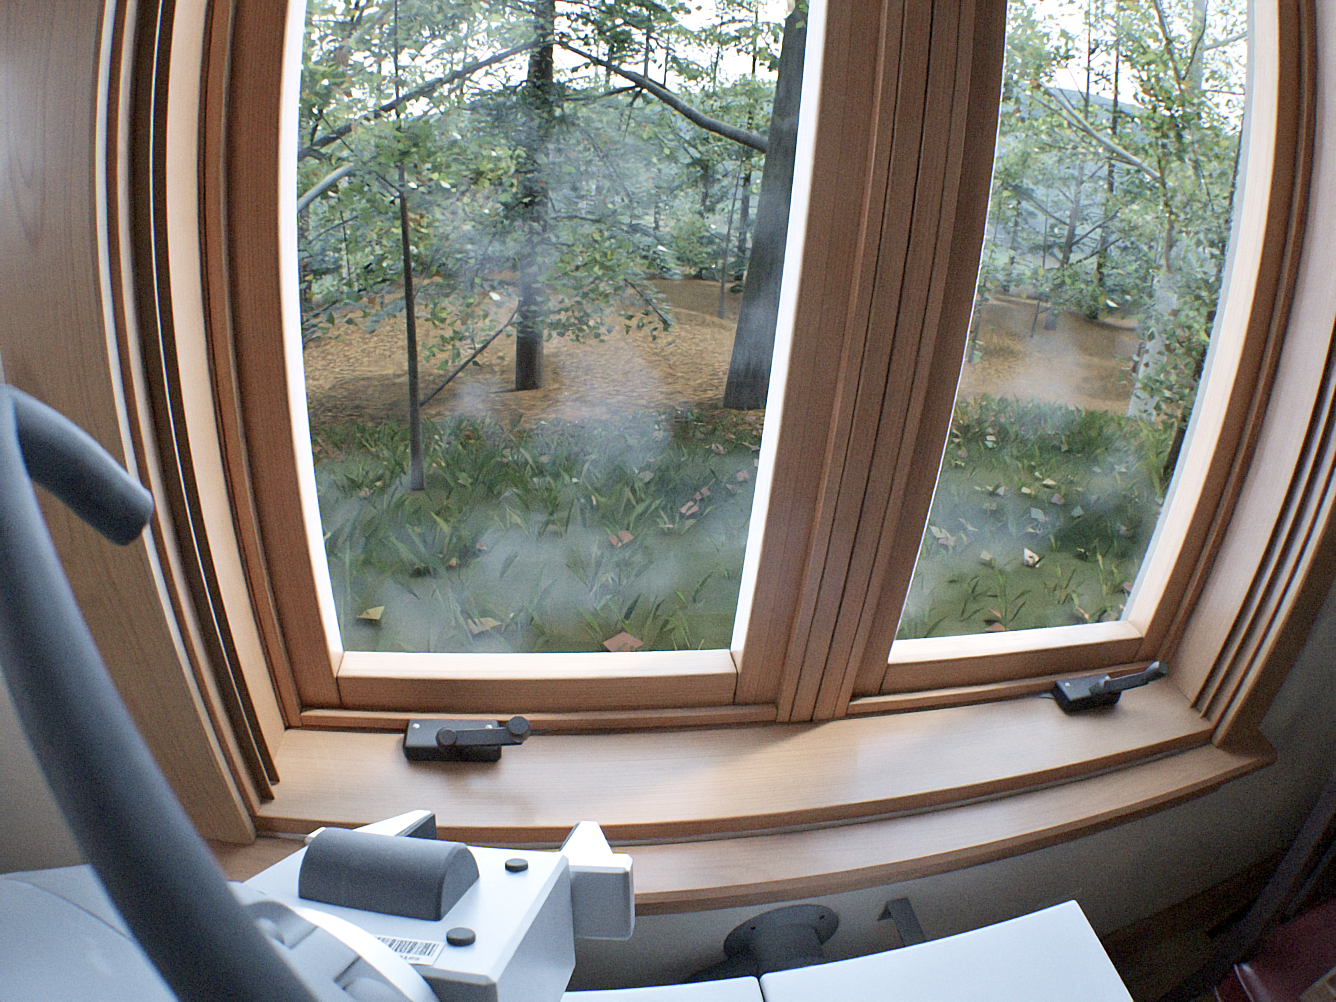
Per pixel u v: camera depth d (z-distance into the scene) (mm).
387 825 220
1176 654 737
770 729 666
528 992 129
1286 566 571
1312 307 511
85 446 56
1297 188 485
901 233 475
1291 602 565
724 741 648
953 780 608
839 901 661
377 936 121
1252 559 622
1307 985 462
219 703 458
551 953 151
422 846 146
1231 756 642
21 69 224
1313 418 525
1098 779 629
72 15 220
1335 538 534
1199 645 699
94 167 267
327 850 142
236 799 478
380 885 136
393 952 110
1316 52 404
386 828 216
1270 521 595
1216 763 634
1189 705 698
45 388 312
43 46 222
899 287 494
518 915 138
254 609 540
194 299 409
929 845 564
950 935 757
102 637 391
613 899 183
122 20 243
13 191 256
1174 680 736
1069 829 577
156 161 317
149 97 282
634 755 624
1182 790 606
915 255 484
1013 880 716
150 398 362
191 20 313
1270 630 593
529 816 550
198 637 432
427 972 111
